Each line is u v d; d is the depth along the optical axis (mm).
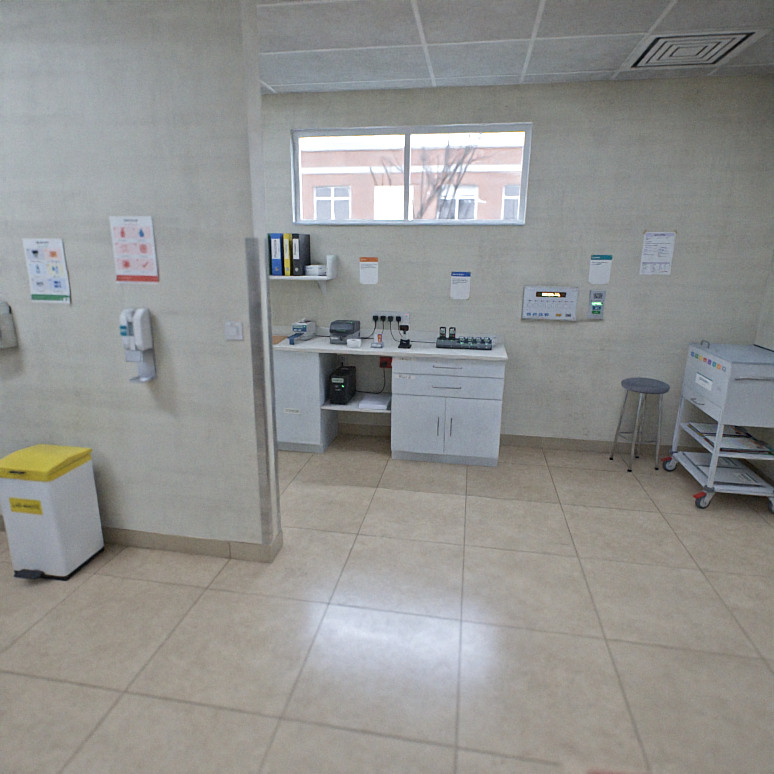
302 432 3967
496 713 1793
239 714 1777
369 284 4112
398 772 1587
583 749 1667
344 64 3250
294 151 4009
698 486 3550
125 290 2390
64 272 2415
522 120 3630
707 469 3406
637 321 3838
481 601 2363
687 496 3403
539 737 1706
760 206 3515
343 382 3895
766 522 3086
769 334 3557
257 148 2207
